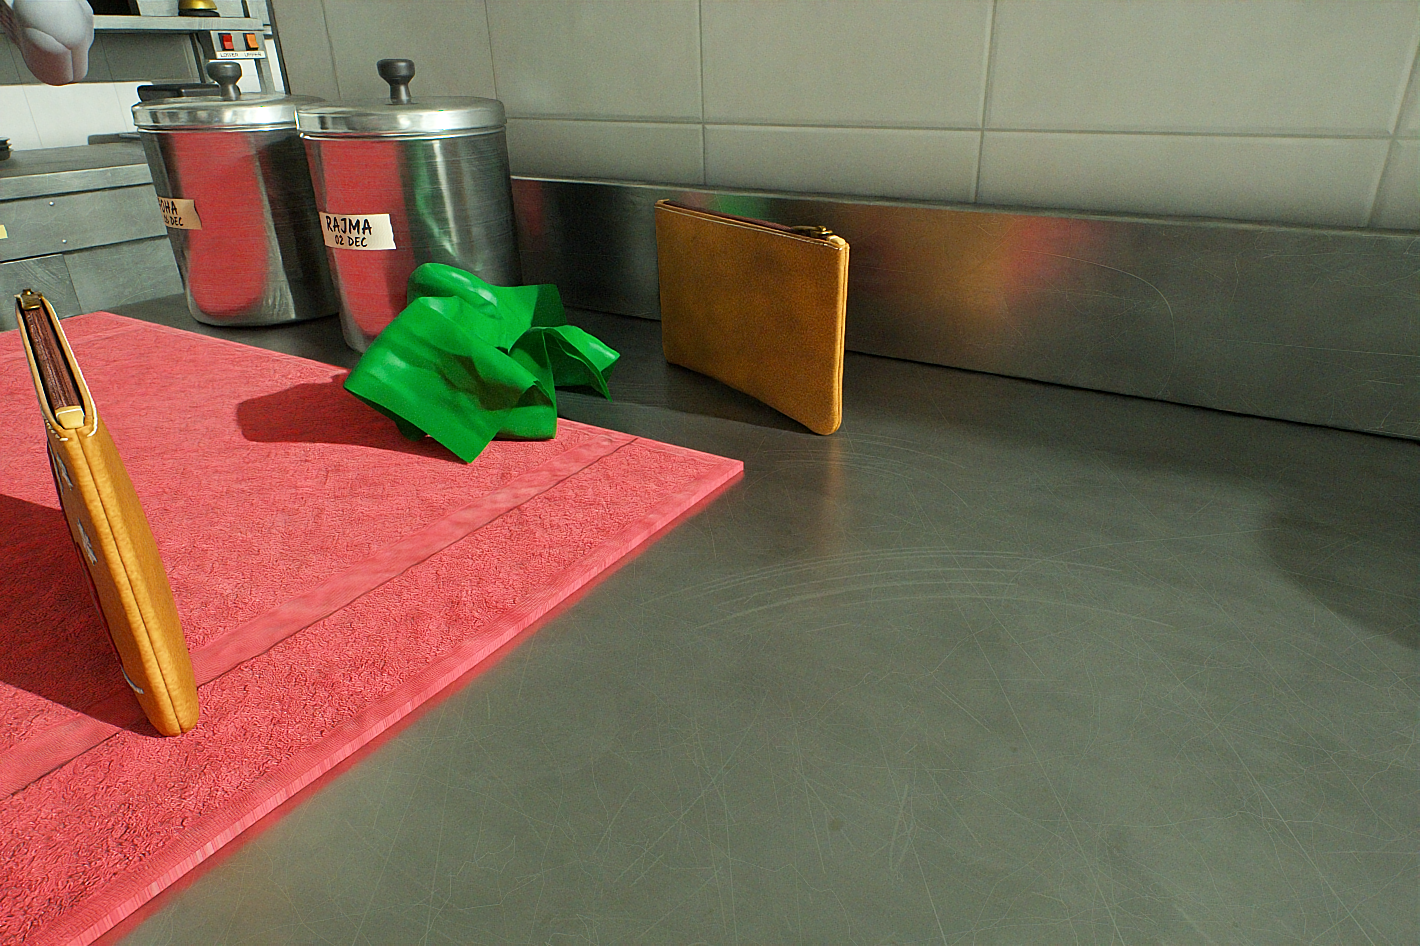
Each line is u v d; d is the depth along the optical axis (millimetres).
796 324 473
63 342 292
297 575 357
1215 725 274
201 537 387
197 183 651
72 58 295
